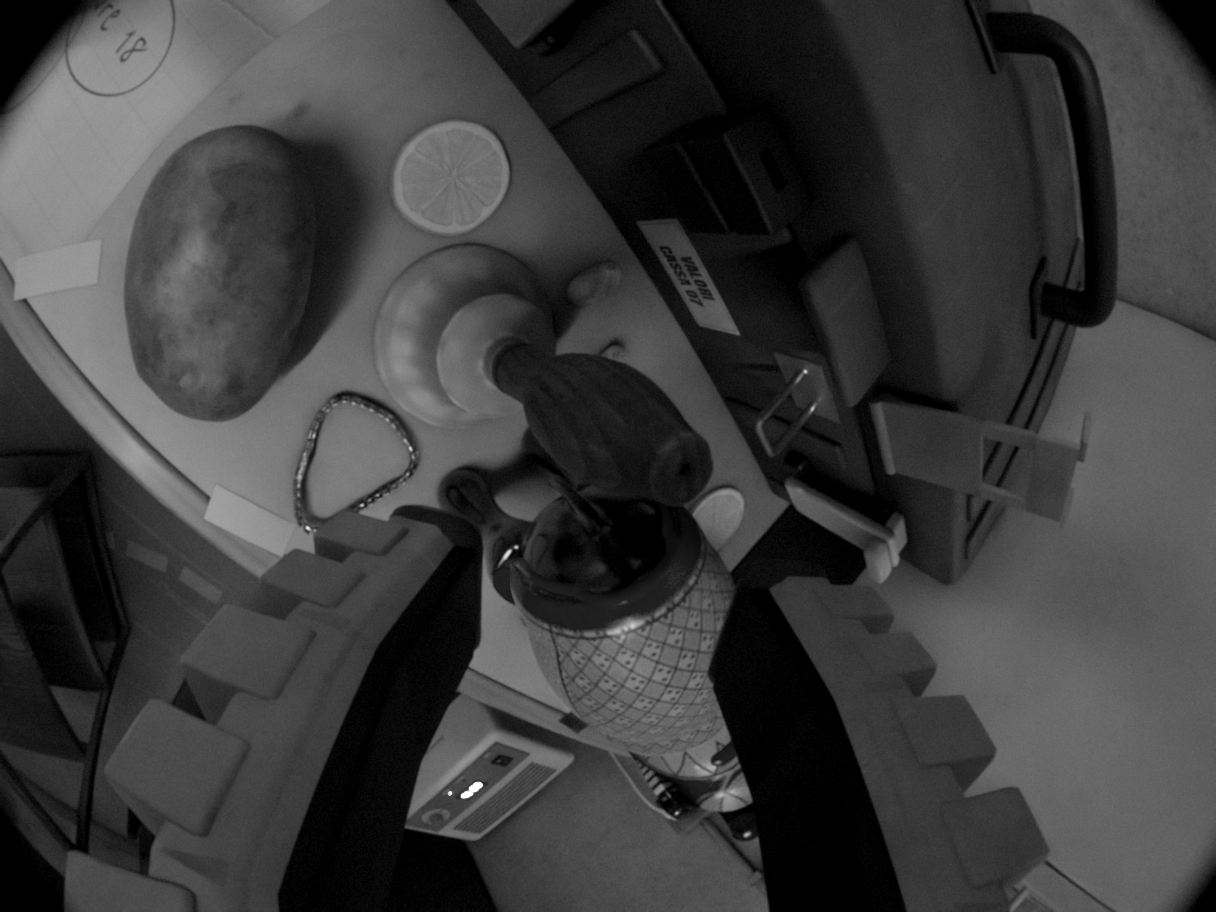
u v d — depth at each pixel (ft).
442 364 0.509
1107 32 0.314
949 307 0.380
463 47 0.485
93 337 0.361
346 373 0.605
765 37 0.261
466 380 0.519
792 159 0.356
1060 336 0.722
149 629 2.698
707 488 1.048
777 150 0.345
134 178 0.315
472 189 0.587
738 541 1.176
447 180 0.564
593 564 0.489
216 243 0.301
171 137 0.324
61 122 0.171
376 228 0.549
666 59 0.347
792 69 0.274
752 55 0.286
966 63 0.283
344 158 0.484
